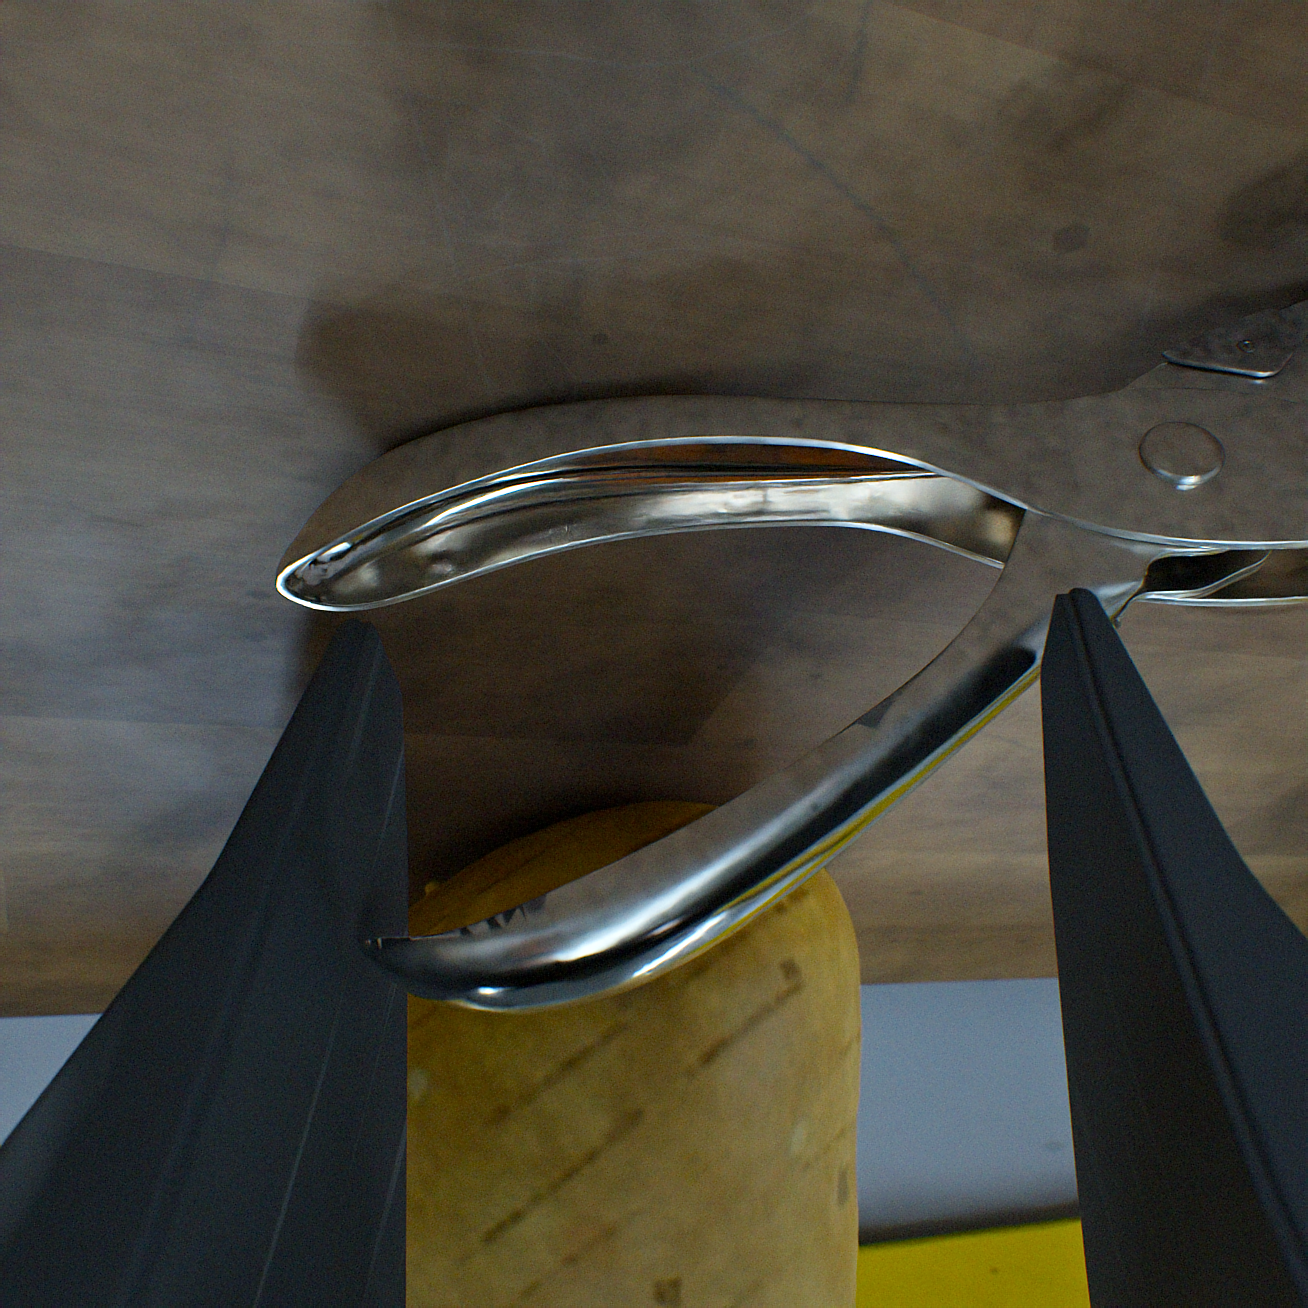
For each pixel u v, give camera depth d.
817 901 0.191
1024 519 0.117
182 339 0.117
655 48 0.099
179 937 0.090
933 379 0.138
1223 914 0.080
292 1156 0.094
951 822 0.255
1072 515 0.116
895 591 0.175
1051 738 0.107
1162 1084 0.084
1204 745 0.240
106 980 0.258
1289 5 0.105
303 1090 0.096
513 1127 0.162
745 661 0.185
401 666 0.172
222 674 0.167
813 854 0.102
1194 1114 0.078
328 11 0.093
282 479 0.136
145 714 0.172
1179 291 0.132
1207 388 0.125
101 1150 0.079
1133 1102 0.091
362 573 0.134
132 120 0.098
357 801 0.106
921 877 0.281
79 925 0.232
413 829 0.218
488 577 0.157
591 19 0.096
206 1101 0.081
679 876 0.097
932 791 0.239
